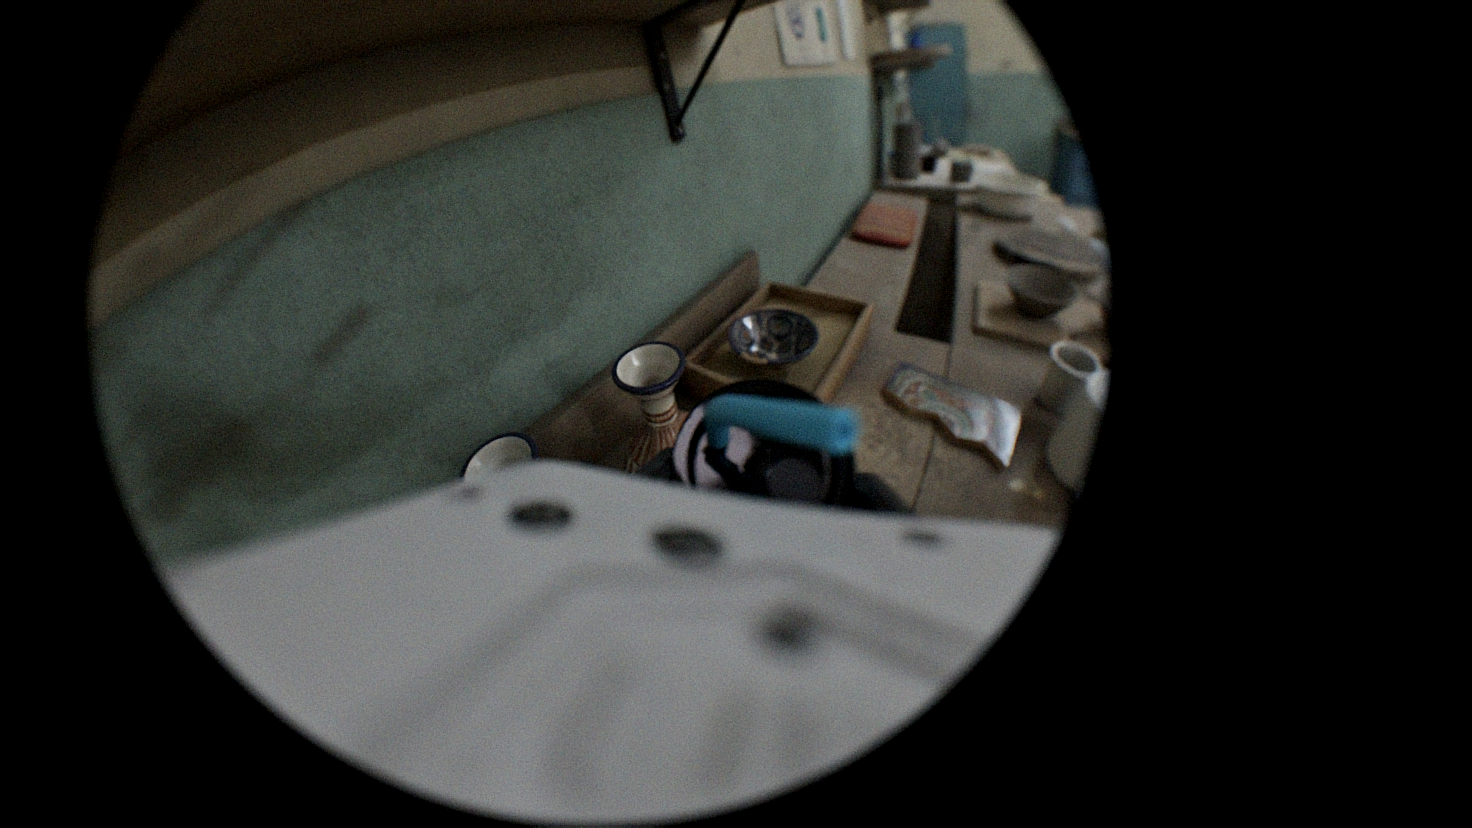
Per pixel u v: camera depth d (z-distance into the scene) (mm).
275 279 175
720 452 98
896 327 1360
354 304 212
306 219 180
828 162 743
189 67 83
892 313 582
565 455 350
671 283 428
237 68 108
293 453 198
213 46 83
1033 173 1700
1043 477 173
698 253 451
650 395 224
